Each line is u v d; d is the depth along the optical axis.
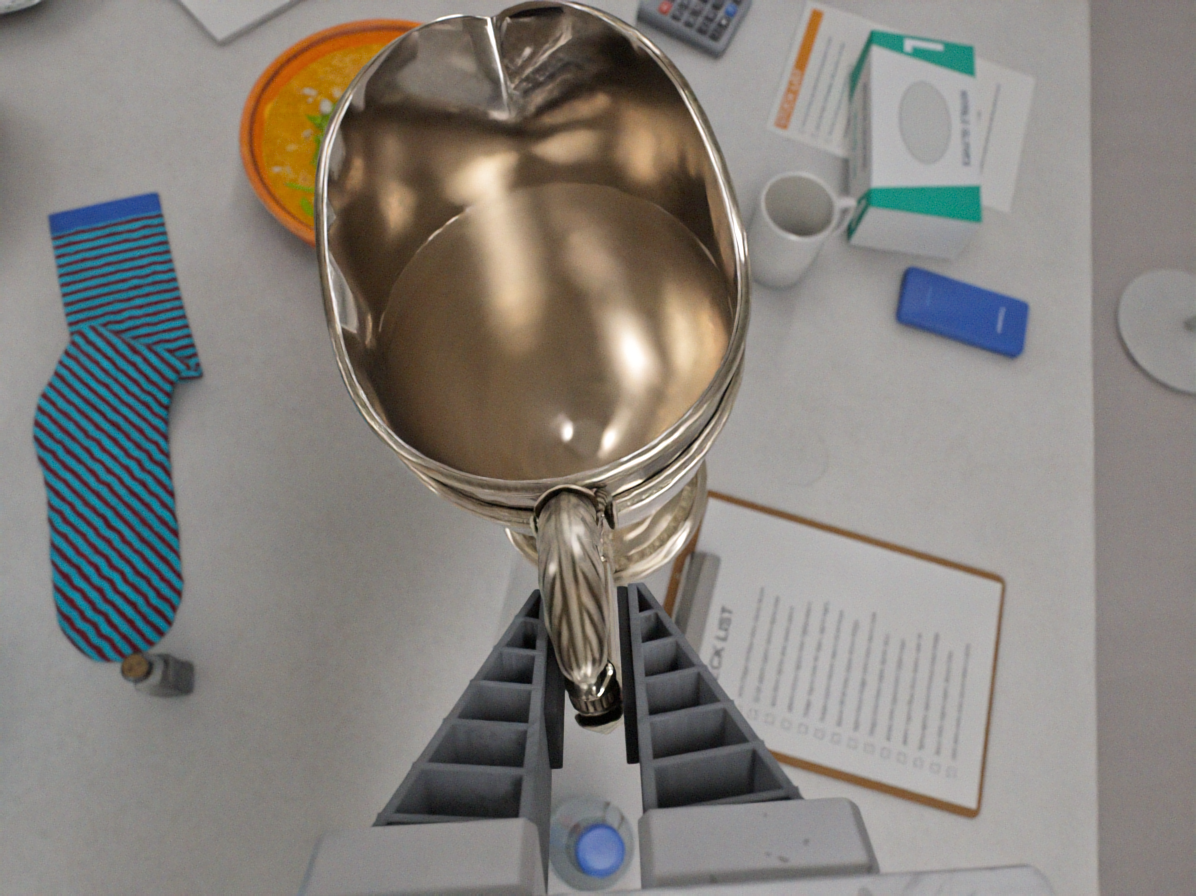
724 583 0.844
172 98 0.668
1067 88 1.101
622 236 0.229
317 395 0.603
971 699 0.832
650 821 0.104
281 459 0.586
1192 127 2.177
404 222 0.201
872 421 0.922
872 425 0.920
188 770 0.519
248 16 0.692
